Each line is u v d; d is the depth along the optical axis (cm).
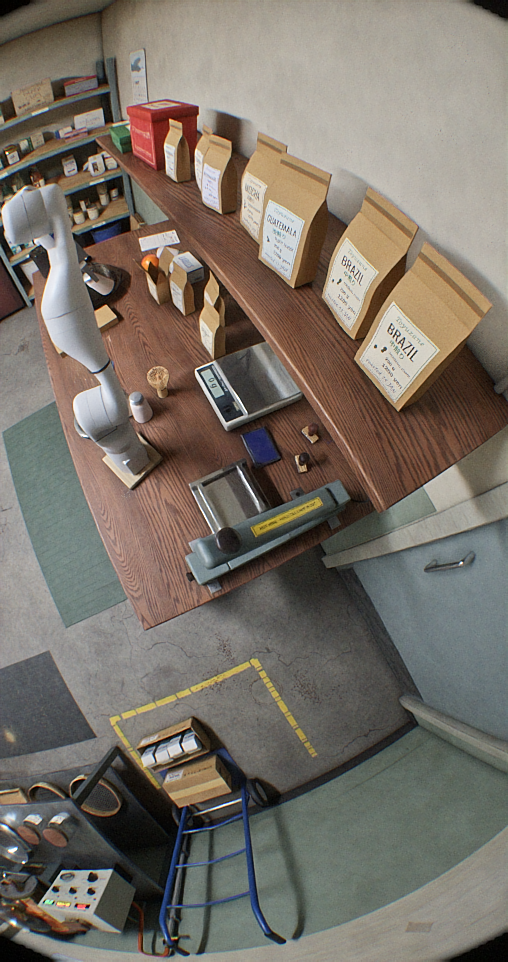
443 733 115.4
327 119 39.3
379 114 30.7
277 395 98.6
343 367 43.1
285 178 34.2
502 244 31.1
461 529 67.6
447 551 81.9
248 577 88.2
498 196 26.4
